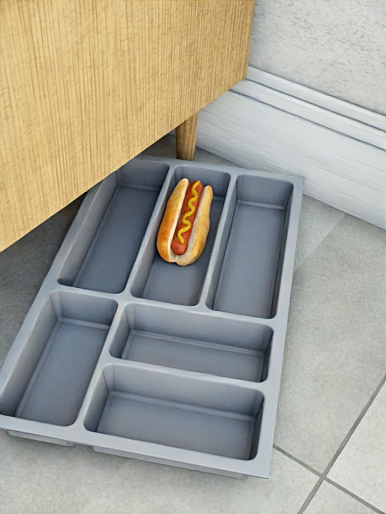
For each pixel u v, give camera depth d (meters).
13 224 0.671
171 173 0.979
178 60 0.787
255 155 1.054
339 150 0.954
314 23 0.884
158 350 0.806
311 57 0.916
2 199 0.641
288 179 0.980
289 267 0.847
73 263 0.869
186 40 0.782
